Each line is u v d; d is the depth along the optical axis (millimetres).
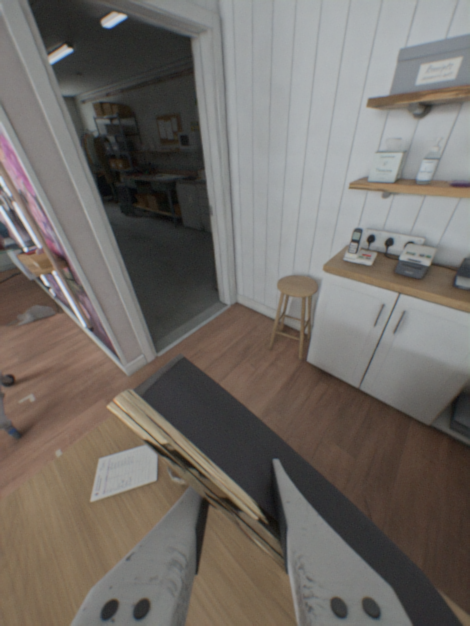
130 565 77
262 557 391
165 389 141
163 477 488
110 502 457
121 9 1127
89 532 423
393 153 1053
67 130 1062
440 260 1273
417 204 1225
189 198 4442
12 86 914
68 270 1467
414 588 164
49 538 419
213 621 341
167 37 3041
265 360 1913
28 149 1004
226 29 1423
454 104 997
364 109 1186
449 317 1044
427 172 1017
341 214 1488
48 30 2762
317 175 1472
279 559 99
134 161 5931
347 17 1081
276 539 100
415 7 950
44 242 1202
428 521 1095
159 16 1219
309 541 85
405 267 1160
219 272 2389
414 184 1057
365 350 1404
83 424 1526
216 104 1594
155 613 65
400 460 1299
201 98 1606
